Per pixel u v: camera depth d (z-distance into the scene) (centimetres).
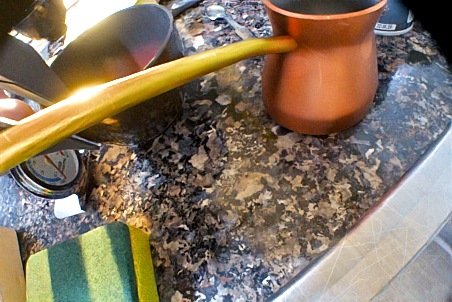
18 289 17.7
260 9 24.6
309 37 10.9
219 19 25.8
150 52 20.5
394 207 13.0
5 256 18.7
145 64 21.4
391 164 14.4
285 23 10.9
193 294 14.8
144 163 20.2
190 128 20.3
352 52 11.5
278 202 15.6
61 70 18.0
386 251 12.4
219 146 18.7
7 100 23.2
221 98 20.7
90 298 13.2
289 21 10.5
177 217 17.3
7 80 9.2
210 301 14.3
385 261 12.3
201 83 22.2
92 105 6.9
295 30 10.9
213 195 17.1
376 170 14.5
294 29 10.9
